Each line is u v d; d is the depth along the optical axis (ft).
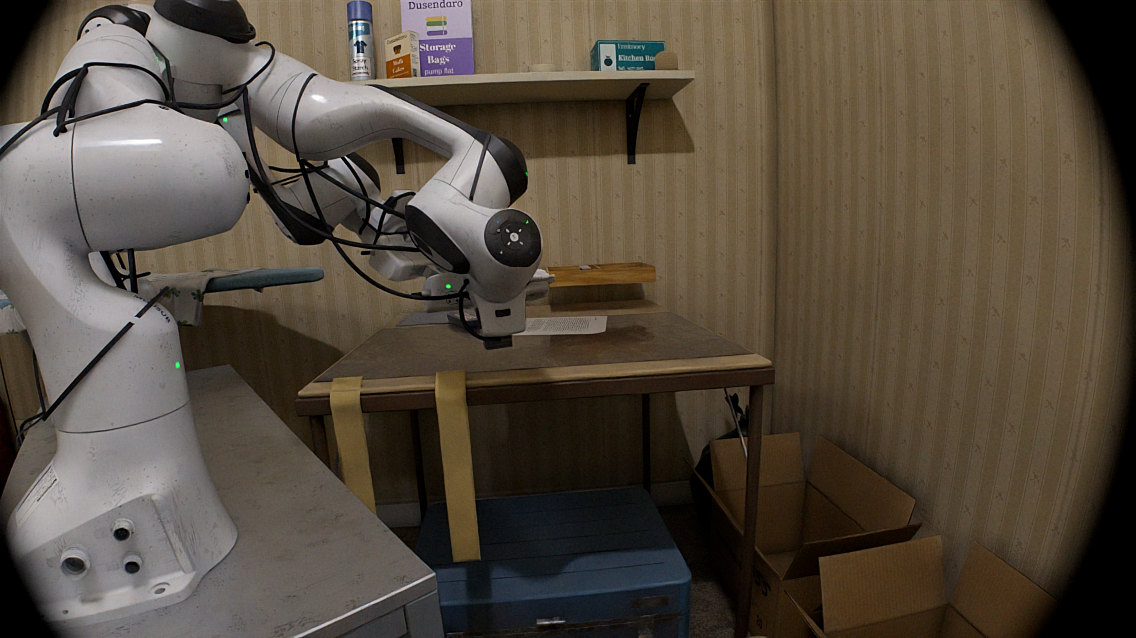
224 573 1.312
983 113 2.622
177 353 1.346
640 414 5.424
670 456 5.531
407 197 2.860
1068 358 2.208
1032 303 2.425
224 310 4.921
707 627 3.779
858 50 3.656
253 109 2.049
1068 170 2.122
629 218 5.071
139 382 1.212
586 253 5.097
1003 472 2.627
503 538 4.032
